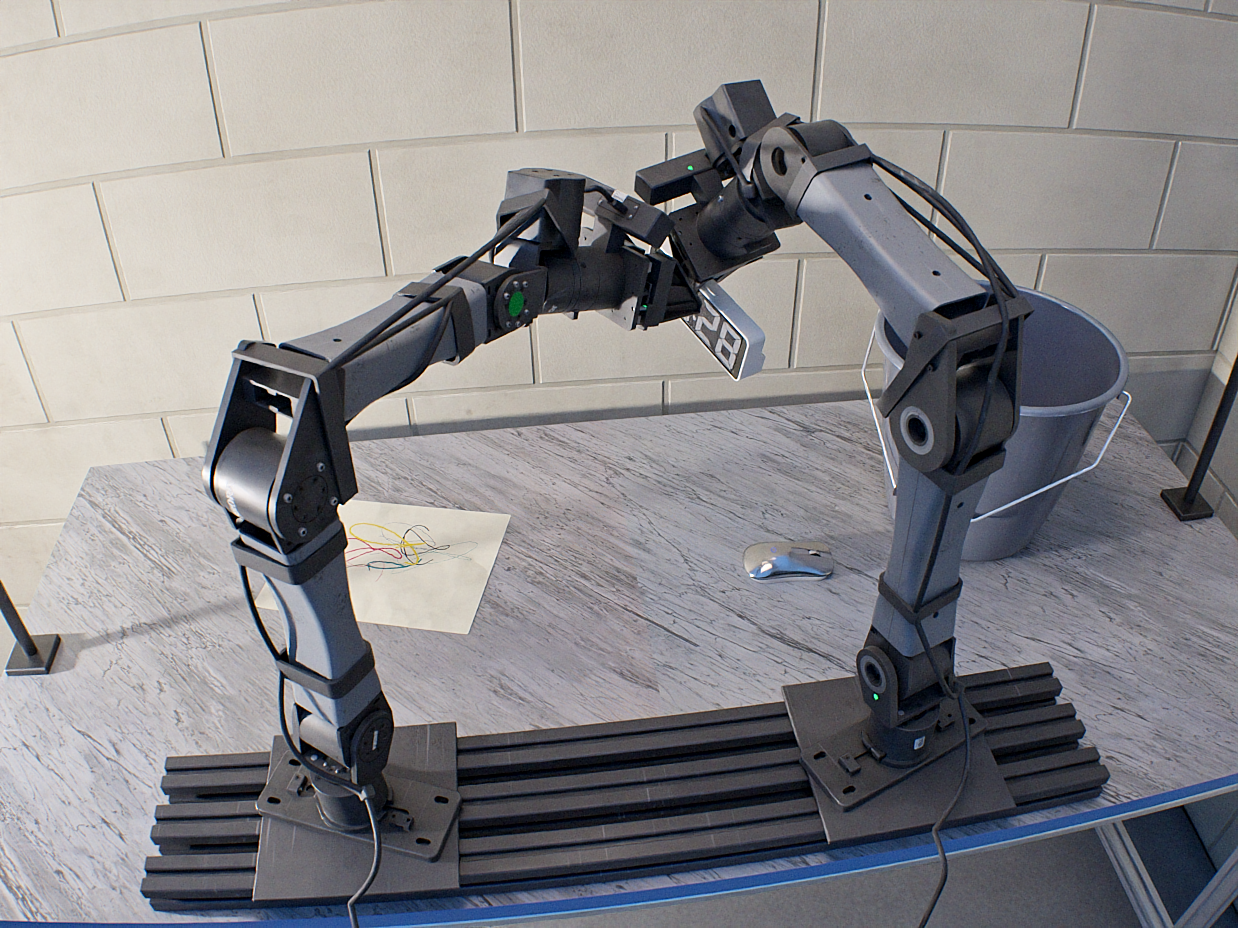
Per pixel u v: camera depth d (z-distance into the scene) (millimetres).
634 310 917
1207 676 1057
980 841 918
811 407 1496
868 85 1295
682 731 976
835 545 1247
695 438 1431
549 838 868
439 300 727
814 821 882
